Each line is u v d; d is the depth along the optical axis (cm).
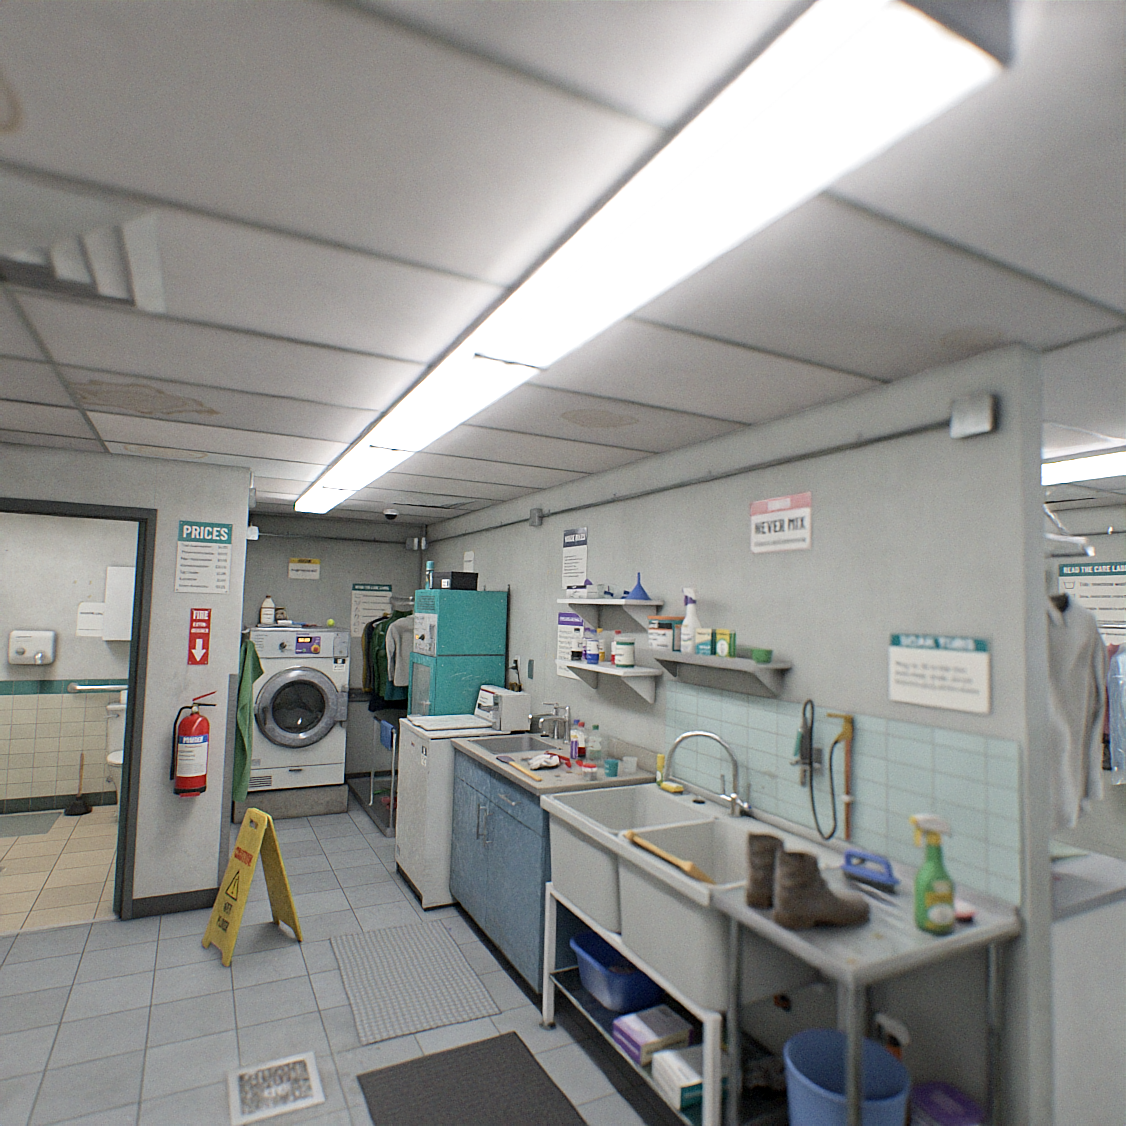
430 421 247.5
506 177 118.4
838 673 228.7
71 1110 220.4
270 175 119.4
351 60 93.5
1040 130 103.3
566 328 161.4
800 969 204.3
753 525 267.4
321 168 117.1
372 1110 224.3
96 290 167.1
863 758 217.6
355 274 155.5
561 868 267.0
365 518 614.7
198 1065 244.0
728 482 282.1
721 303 165.0
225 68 95.4
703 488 296.0
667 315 172.7
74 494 350.8
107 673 546.9
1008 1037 175.4
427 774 376.4
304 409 267.2
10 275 160.1
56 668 532.2
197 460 372.5
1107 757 420.4
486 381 201.4
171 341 198.6
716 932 191.2
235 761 425.0
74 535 541.5
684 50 90.4
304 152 113.0
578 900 254.9
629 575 343.2
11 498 338.4
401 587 655.3
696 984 194.5
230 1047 254.4
